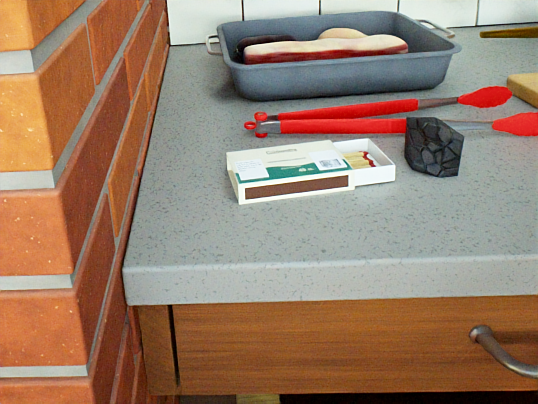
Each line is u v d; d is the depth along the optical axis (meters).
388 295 0.392
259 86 0.671
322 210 0.449
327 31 0.843
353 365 0.458
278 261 0.392
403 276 0.386
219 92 0.736
